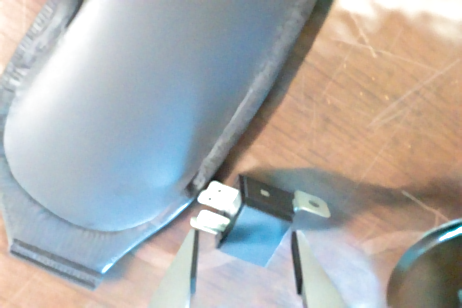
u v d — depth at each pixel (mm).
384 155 282
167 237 299
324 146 280
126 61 245
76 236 288
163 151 265
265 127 275
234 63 250
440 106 272
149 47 242
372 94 269
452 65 264
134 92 250
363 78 266
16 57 250
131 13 237
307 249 252
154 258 304
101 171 268
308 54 260
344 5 251
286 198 278
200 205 292
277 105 270
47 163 268
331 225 299
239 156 281
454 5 251
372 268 311
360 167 285
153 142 262
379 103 271
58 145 263
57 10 242
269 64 254
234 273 310
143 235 289
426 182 289
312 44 258
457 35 258
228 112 262
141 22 238
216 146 269
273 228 266
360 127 276
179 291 228
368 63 263
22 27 251
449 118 275
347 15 253
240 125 265
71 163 266
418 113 273
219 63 248
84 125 257
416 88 268
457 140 280
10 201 279
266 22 244
